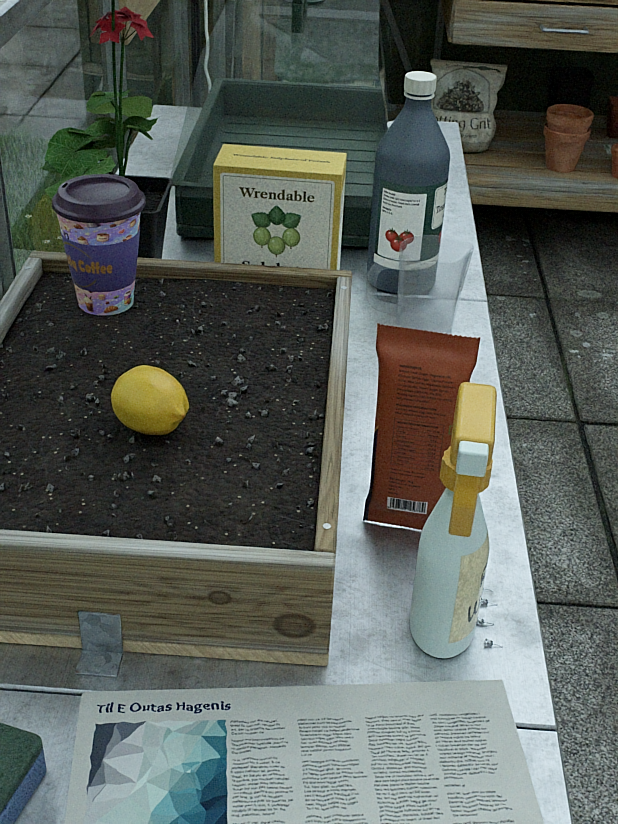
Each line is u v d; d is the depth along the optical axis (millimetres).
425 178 1165
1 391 900
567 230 3340
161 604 746
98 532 757
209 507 781
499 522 914
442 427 816
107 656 770
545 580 2019
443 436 821
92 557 724
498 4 2673
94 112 1228
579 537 2126
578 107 3020
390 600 831
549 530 2140
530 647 795
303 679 761
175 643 769
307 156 1086
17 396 895
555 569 2046
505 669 777
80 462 822
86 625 759
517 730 731
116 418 873
